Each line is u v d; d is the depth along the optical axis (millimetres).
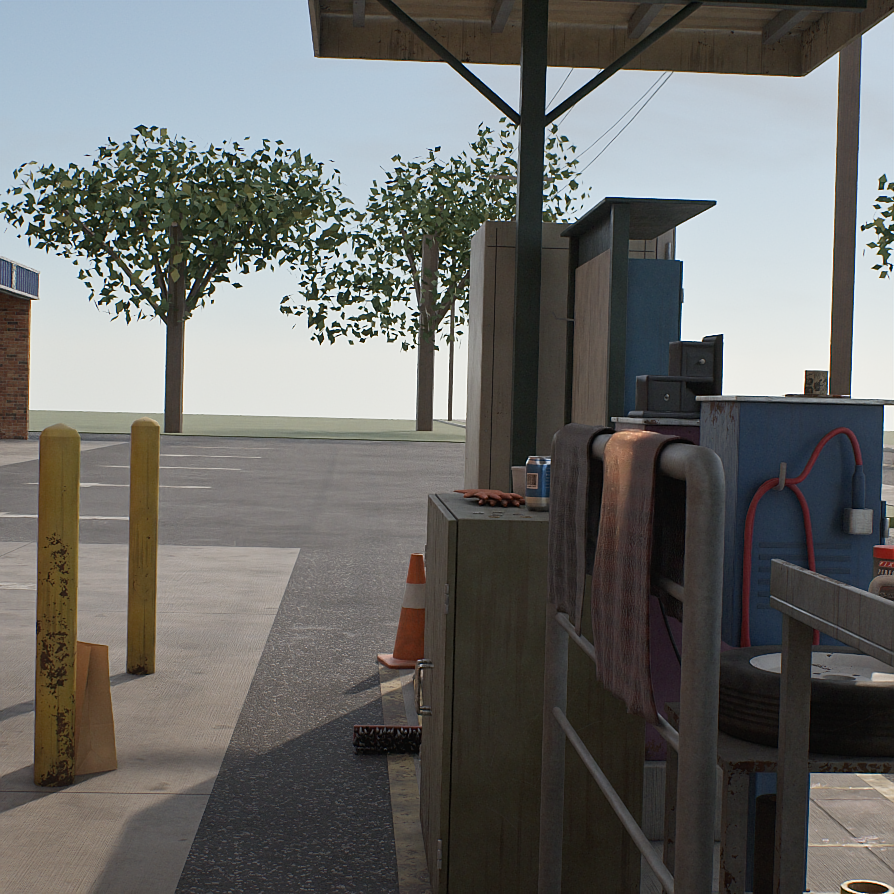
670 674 3988
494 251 5930
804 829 2526
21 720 5226
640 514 1907
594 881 3231
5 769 4540
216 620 7706
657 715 1838
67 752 4368
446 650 3201
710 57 6916
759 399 3149
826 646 3054
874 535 3181
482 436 5949
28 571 9592
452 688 3206
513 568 3202
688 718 1662
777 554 3171
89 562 10202
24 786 4350
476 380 6155
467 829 3213
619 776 3227
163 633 7236
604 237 5075
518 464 5794
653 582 1911
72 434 4345
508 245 5932
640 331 4797
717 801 3954
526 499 3489
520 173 5762
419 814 4151
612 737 3224
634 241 5959
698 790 1659
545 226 5938
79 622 7510
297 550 11396
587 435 2381
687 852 1663
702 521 1652
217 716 5385
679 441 1903
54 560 4331
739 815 2596
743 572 3114
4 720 5218
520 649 3207
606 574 2118
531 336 5782
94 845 3799
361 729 4904
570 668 3214
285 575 9758
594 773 2330
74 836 3872
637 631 1915
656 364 4803
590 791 3225
